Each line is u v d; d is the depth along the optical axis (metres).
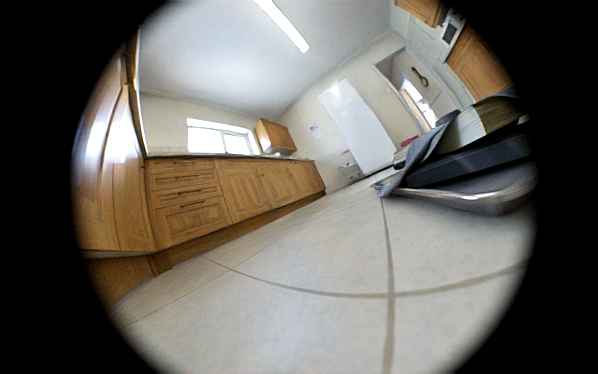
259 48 1.223
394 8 0.750
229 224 0.931
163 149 0.986
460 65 0.481
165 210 0.578
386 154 1.466
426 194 0.102
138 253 0.266
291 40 1.257
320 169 2.779
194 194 0.788
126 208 0.231
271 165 1.659
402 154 0.282
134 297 0.133
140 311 0.077
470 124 0.073
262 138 2.370
